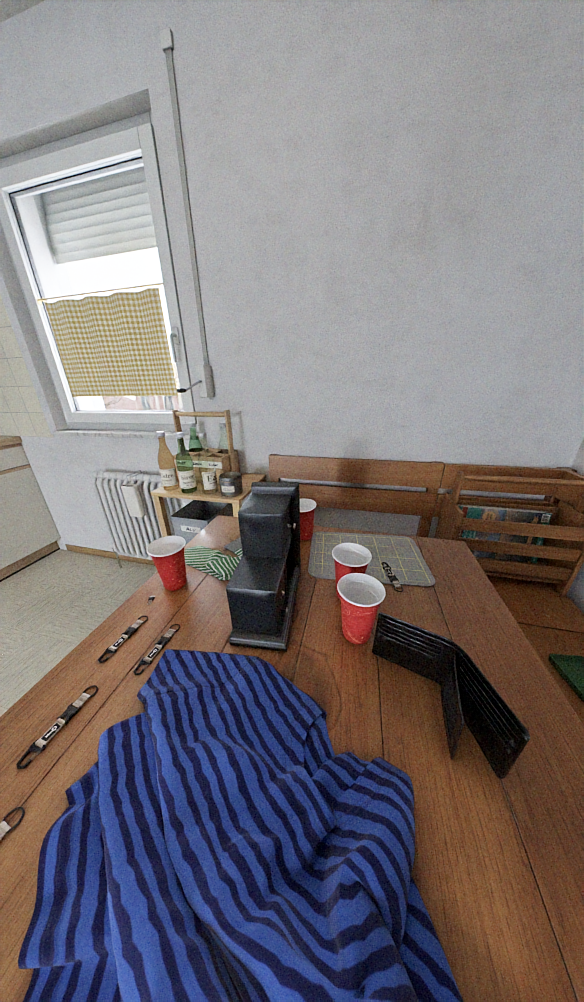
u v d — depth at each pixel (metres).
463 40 0.727
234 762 0.306
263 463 1.383
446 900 0.236
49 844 0.249
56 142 1.113
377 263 0.959
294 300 1.067
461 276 0.917
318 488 1.309
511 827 0.275
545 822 0.277
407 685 0.409
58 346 1.487
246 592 0.448
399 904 0.211
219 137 0.931
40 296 1.414
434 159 0.827
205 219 1.034
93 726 0.366
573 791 0.298
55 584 1.737
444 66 0.752
